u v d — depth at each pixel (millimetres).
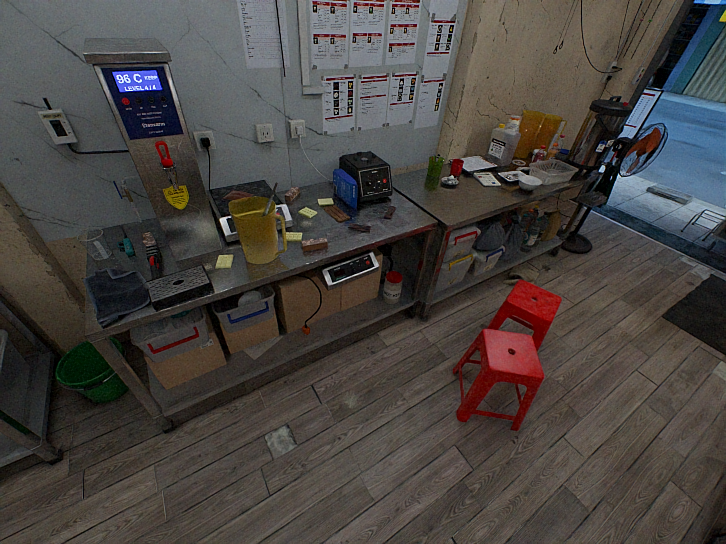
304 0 1449
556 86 2774
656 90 4474
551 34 2390
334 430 1670
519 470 1574
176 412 1695
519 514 1438
